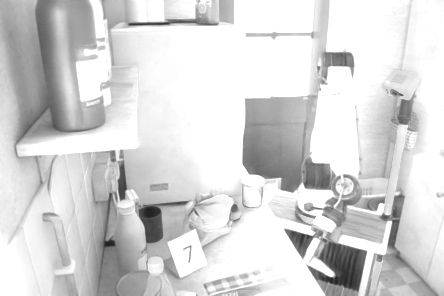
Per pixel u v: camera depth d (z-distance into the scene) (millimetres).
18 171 511
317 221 985
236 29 1245
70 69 515
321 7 2525
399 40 2736
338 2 2520
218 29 1232
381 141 3035
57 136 535
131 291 838
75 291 646
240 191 1479
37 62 640
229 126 1368
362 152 3034
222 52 1263
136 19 1666
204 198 1254
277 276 1053
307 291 1005
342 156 1040
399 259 2506
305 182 1421
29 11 607
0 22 476
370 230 1406
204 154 1388
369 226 1432
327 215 1005
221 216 1204
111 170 1203
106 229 1343
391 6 2625
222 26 1237
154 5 1822
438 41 2431
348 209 1554
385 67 2794
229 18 2426
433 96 2523
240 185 1469
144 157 1342
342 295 1997
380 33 2684
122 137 533
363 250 1676
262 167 2901
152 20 1846
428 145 2619
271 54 2578
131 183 1368
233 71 1296
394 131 2809
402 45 2757
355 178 997
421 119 2669
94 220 1067
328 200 1018
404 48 2770
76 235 813
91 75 537
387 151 3085
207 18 1275
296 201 1542
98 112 563
